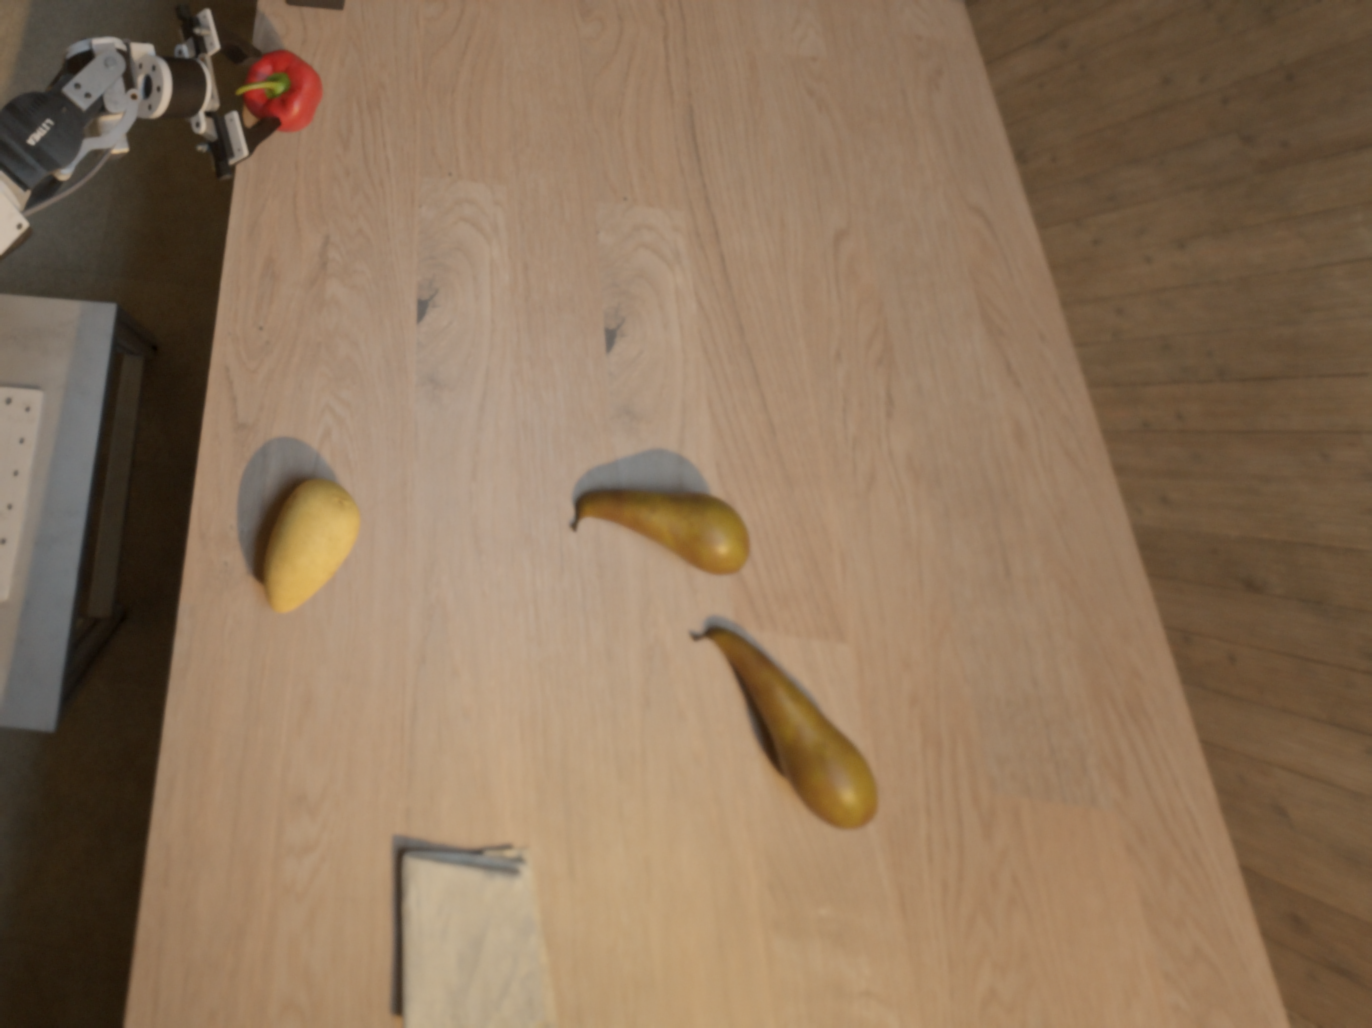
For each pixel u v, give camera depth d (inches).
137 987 23.20
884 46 36.15
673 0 37.37
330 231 32.84
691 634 26.68
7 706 34.06
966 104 34.85
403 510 28.40
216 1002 23.04
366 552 27.86
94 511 53.25
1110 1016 22.63
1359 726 21.69
